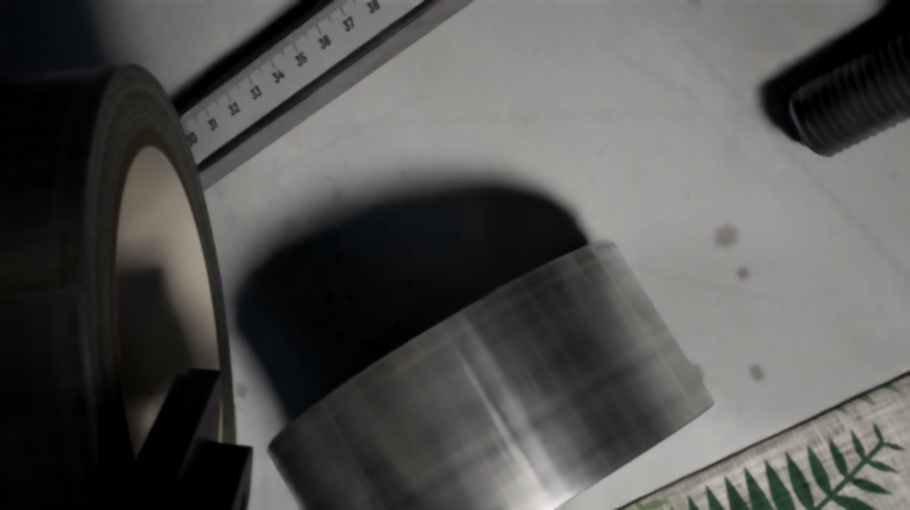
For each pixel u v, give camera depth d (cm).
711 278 37.2
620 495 39.4
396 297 42.2
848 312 35.5
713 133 36.6
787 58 35.3
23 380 19.0
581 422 29.9
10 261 19.3
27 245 19.4
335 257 43.0
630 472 39.1
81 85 21.8
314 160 42.9
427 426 29.9
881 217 34.7
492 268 40.4
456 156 40.4
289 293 44.1
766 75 35.6
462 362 29.9
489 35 39.4
